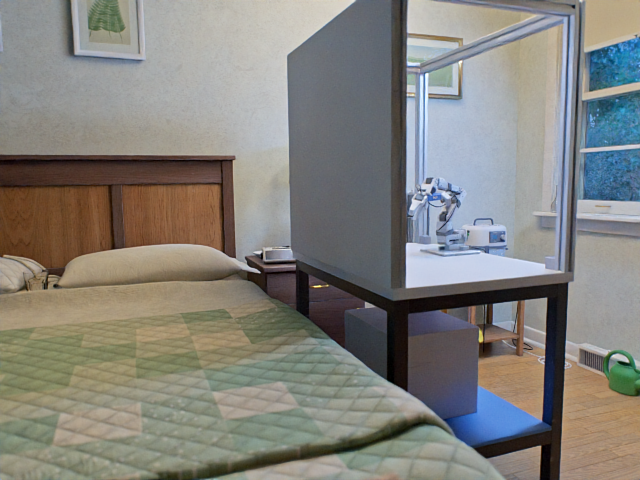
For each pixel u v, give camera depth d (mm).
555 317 1543
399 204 1309
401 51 1262
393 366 1359
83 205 2331
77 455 731
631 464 1786
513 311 3292
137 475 675
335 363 1055
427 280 1424
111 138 2397
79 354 1182
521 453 1871
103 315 1609
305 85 1831
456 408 1652
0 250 2238
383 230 1336
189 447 747
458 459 700
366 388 928
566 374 2624
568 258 1518
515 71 3123
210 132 2547
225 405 903
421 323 1698
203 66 2503
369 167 1392
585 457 1836
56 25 2272
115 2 2326
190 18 2459
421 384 1594
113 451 740
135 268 1979
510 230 3236
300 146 1919
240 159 2612
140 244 2433
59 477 672
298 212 1984
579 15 1447
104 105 2372
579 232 2769
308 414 854
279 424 817
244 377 1033
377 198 1358
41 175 2252
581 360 2745
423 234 2276
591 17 2682
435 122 2972
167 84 2456
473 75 3025
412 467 695
